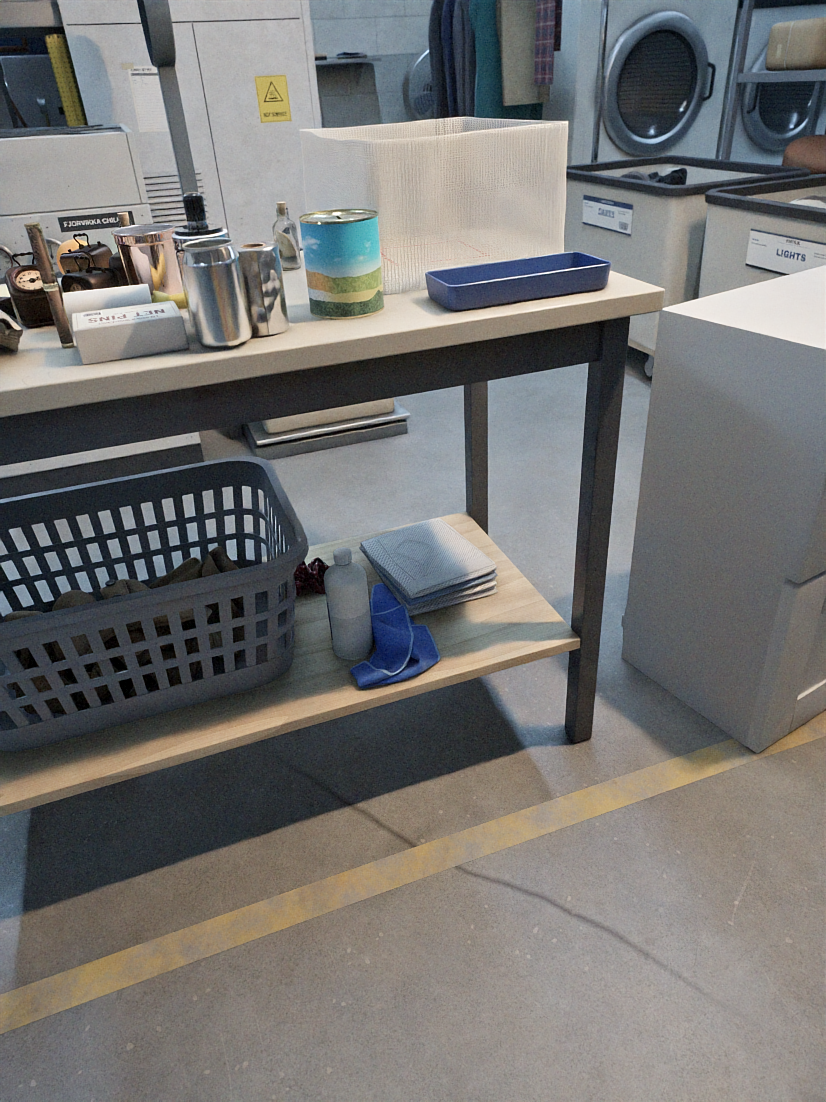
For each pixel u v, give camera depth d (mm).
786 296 1343
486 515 1768
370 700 1267
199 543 1505
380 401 2775
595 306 1027
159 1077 1044
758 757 1455
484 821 1362
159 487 1442
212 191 3014
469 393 1610
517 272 1106
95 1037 1092
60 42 2700
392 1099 1006
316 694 1280
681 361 1319
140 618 1123
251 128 2960
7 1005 1137
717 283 2622
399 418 2791
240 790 1450
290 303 1091
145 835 1375
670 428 1386
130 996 1136
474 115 4228
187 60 2794
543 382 3235
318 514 2353
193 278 872
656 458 1437
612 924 1190
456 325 972
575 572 1333
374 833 1352
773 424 1207
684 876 1253
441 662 1333
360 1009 1102
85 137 2123
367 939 1189
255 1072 1042
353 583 1272
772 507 1256
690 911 1203
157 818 1405
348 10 4911
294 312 1048
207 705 1271
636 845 1306
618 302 1036
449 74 4371
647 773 1435
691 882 1244
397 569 1495
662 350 1346
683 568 1468
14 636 1050
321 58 4876
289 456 2728
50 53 2706
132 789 1466
